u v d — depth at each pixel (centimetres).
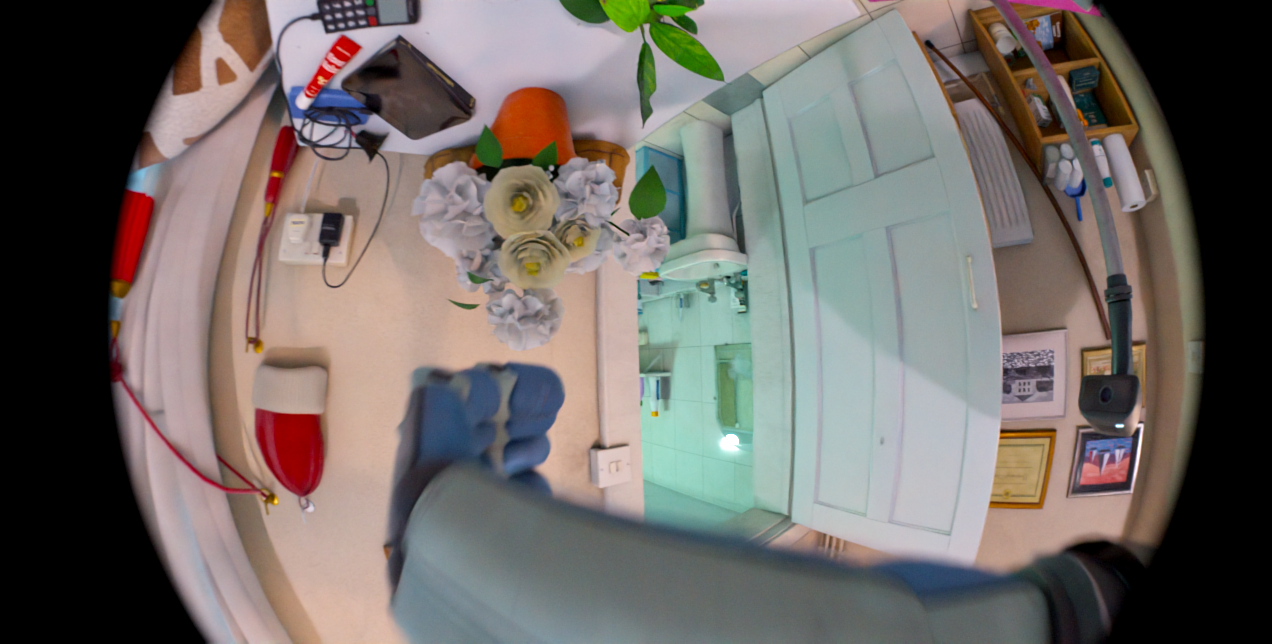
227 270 30.6
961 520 70.0
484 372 7.0
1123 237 44.0
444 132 45.8
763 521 136.2
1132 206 32.8
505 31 28.8
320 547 37.6
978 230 71.9
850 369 115.3
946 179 79.0
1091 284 57.2
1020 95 57.2
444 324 61.1
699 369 217.0
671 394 235.8
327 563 37.6
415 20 22.0
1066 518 56.1
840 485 114.4
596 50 34.4
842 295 118.8
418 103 34.2
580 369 78.9
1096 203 19.4
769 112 143.7
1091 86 34.2
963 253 77.1
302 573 32.9
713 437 206.0
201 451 18.4
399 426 6.5
